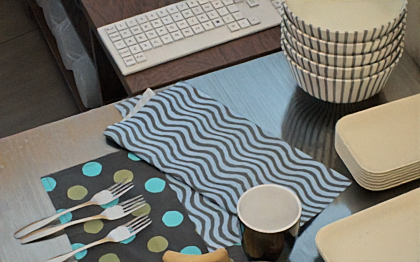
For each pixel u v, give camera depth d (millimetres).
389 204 1446
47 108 2832
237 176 1520
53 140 1597
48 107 2835
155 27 1751
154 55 1712
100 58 1948
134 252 1436
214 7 1783
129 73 1691
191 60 1713
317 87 1558
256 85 1664
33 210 1499
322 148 1560
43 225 1470
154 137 1583
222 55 1719
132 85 1677
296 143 1570
